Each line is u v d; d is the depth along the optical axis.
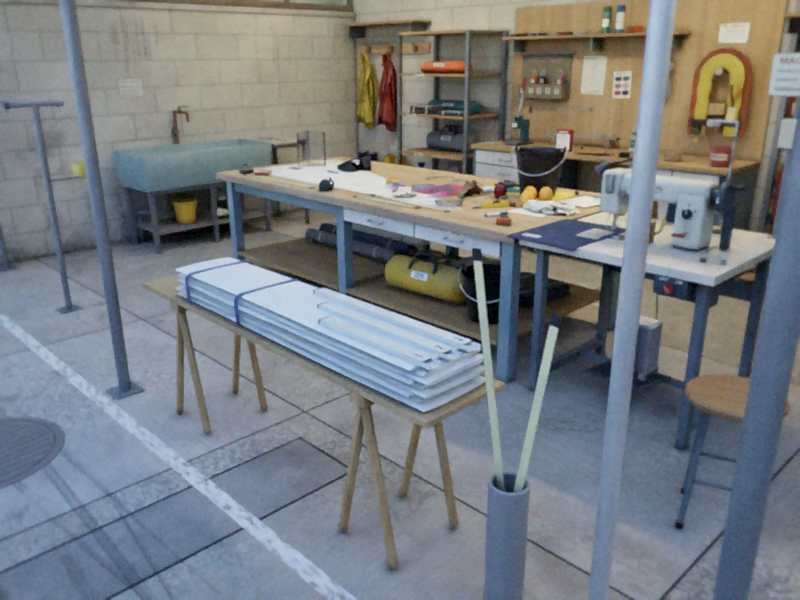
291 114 7.320
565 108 5.964
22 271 5.527
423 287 4.132
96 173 3.148
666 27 1.328
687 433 2.927
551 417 3.225
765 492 1.227
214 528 2.486
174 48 6.296
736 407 2.266
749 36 4.812
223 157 6.167
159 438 3.079
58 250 4.530
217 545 2.400
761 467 1.208
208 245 6.246
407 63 7.194
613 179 3.107
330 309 2.425
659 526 2.477
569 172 5.939
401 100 6.658
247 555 2.350
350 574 2.260
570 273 5.348
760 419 1.184
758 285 3.166
